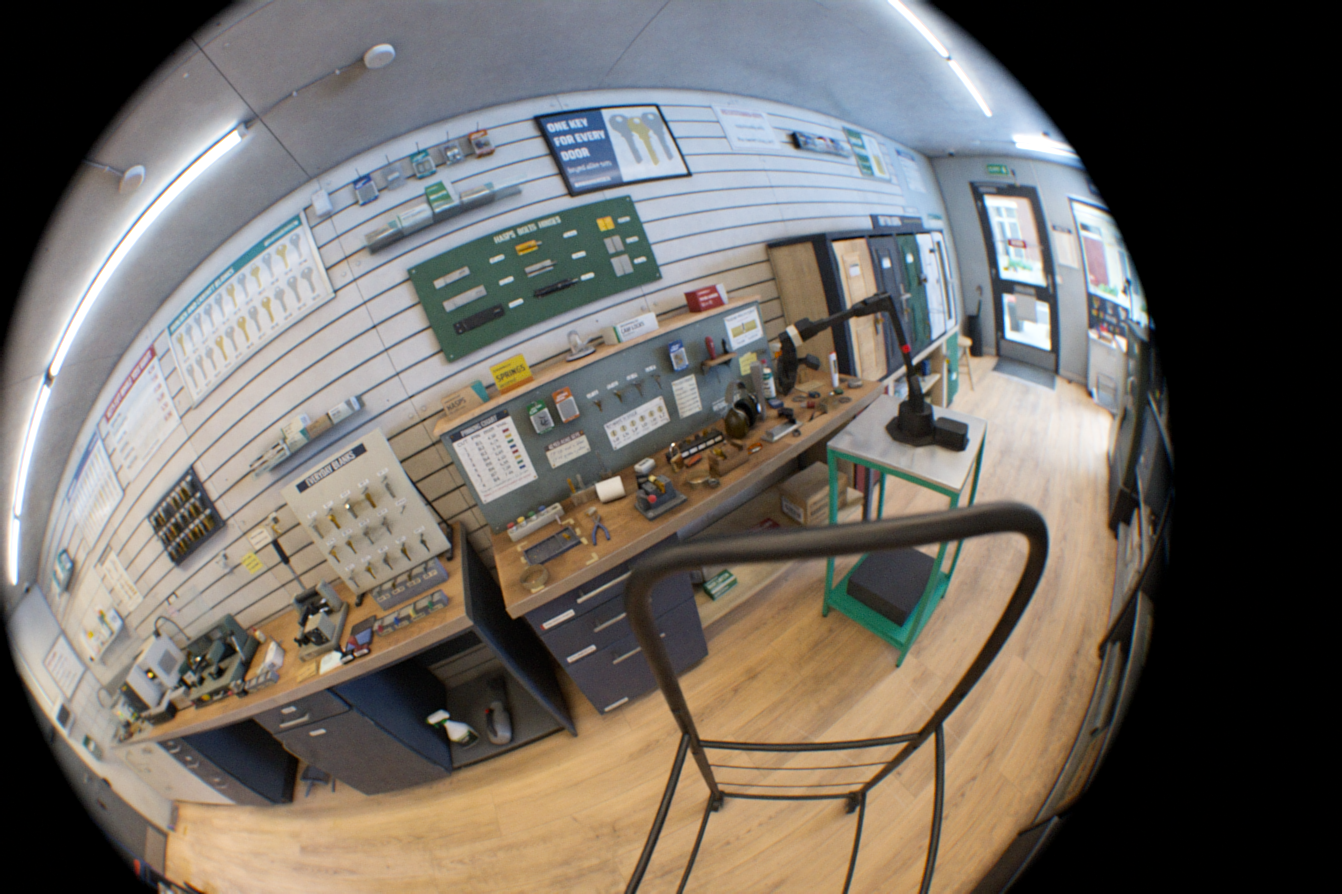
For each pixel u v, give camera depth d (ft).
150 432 2.709
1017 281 4.652
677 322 4.123
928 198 5.578
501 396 3.868
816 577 5.105
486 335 4.066
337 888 2.219
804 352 5.336
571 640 3.643
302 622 3.192
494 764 4.328
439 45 1.430
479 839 3.229
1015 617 0.591
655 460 4.475
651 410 4.419
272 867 2.188
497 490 4.162
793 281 4.710
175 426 2.910
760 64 2.399
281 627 3.991
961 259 6.706
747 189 4.305
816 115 3.928
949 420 2.342
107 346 1.575
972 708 2.010
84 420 1.814
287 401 3.545
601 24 1.633
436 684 5.357
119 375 2.139
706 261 4.580
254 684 2.780
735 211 4.402
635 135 3.573
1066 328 3.164
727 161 4.045
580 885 2.447
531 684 3.896
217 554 3.705
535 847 3.031
